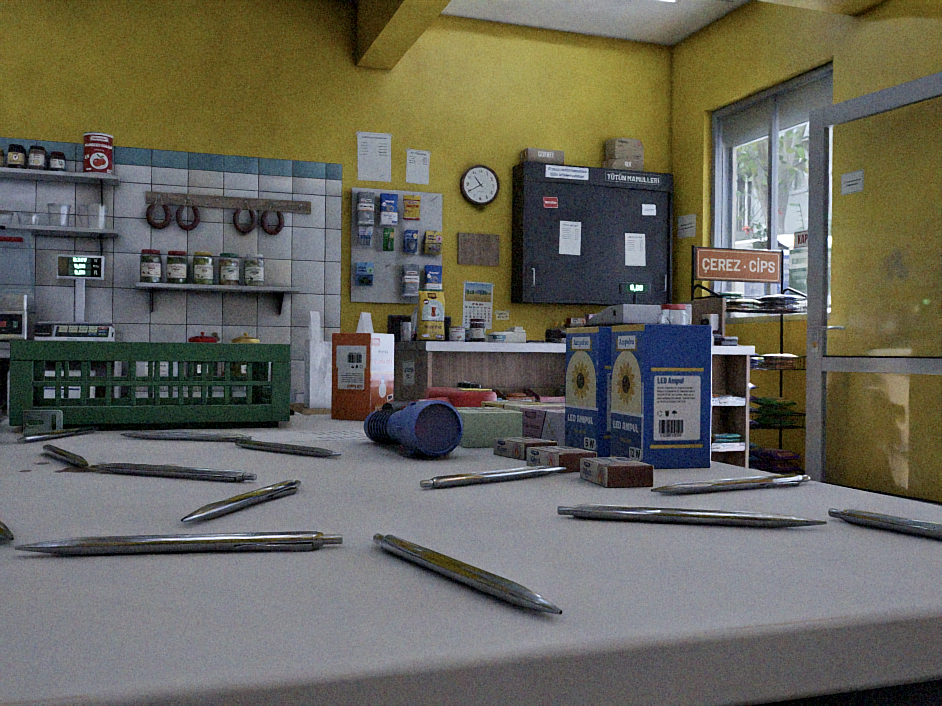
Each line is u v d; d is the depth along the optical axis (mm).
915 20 4348
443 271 5841
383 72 5708
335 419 1240
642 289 4443
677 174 6299
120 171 5207
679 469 736
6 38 5016
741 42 5630
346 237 5636
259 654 276
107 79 5185
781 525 484
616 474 630
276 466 727
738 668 308
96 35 5165
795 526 485
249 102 5442
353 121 5647
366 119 5674
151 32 5261
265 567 387
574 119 6138
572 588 358
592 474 653
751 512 489
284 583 361
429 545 435
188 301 5330
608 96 6221
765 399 4957
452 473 696
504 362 4155
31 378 993
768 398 4953
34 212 5063
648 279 6132
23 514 505
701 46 6039
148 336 5259
